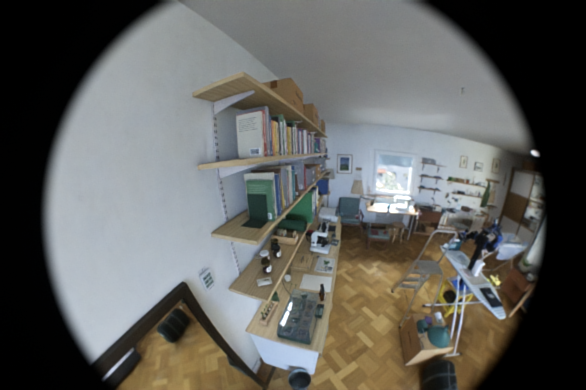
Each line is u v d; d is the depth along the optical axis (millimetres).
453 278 1555
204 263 700
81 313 176
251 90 550
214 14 364
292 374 1086
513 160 2070
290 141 987
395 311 1790
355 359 1294
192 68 449
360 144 3670
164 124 424
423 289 2027
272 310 1179
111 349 218
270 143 734
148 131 373
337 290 2323
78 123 161
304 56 851
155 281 443
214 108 620
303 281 1567
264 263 952
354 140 3679
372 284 2349
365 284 2371
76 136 166
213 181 728
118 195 316
